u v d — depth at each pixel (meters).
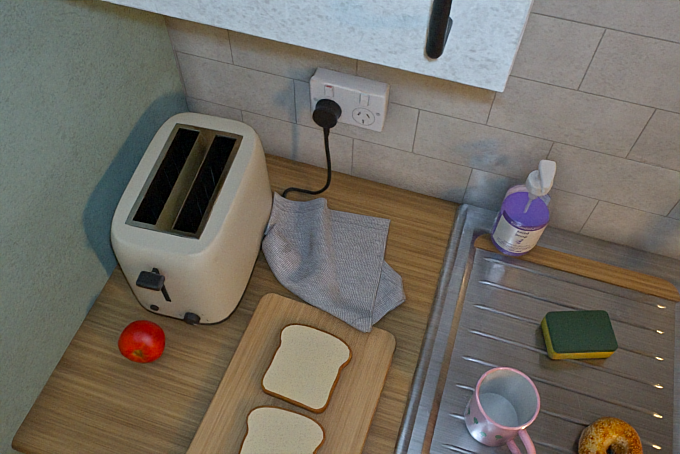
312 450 0.814
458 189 1.045
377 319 0.943
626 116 0.818
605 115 0.827
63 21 0.720
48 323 0.854
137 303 0.959
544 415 0.877
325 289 0.948
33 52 0.686
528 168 0.953
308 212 1.043
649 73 0.756
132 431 0.852
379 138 1.003
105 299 0.962
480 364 0.918
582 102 0.821
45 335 0.855
